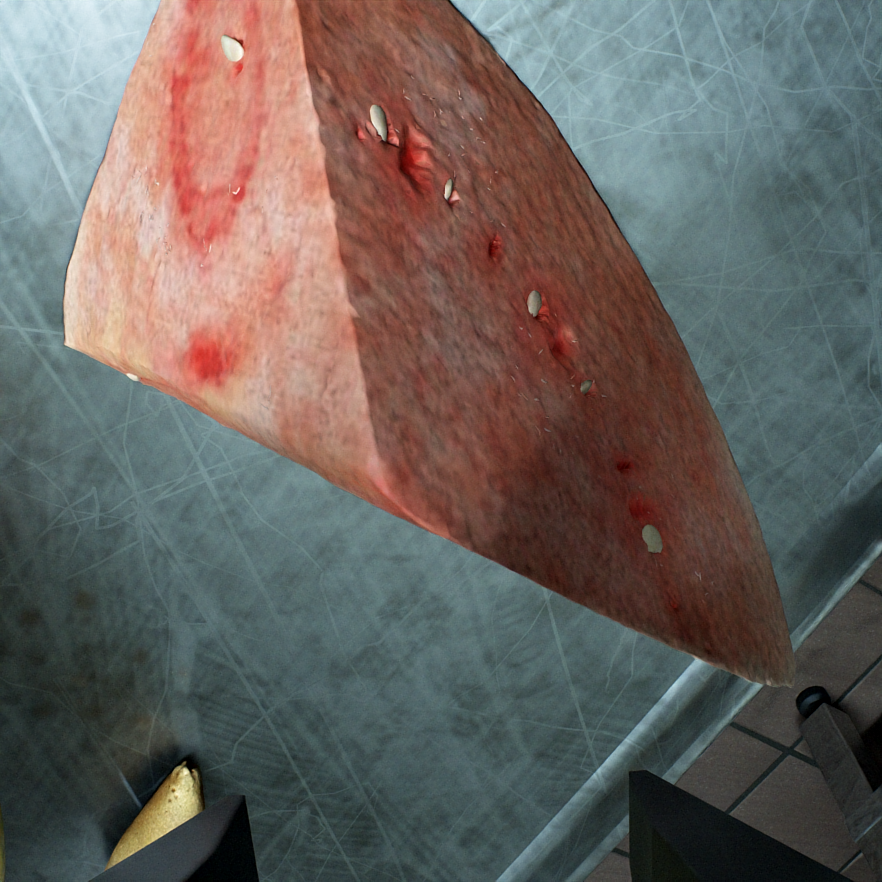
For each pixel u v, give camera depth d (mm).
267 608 290
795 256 267
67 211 241
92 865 321
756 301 270
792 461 291
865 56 248
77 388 259
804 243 266
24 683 291
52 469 266
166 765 308
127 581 282
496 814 331
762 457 289
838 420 288
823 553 301
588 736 322
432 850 334
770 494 295
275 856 327
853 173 259
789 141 254
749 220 261
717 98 248
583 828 332
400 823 327
